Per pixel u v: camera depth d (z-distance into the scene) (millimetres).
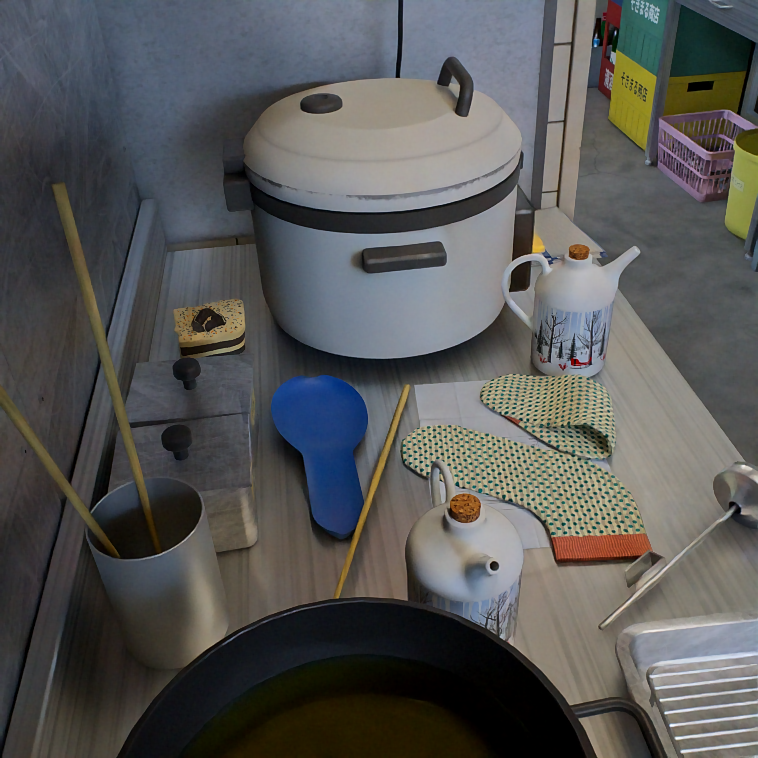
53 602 556
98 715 575
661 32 3183
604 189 3179
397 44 1045
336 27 1024
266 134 826
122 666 607
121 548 609
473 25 1044
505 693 499
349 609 519
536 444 786
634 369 878
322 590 656
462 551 536
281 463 780
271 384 883
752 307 2454
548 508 711
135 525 611
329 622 523
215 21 1001
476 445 781
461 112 818
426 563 541
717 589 641
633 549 670
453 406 838
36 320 620
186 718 489
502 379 862
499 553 539
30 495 567
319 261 818
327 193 766
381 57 1052
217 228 1160
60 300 687
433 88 886
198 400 736
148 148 1081
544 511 708
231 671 507
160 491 601
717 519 665
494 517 560
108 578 551
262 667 520
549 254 1077
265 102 1066
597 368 866
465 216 797
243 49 1024
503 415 819
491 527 548
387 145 774
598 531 687
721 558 666
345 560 655
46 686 504
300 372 899
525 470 751
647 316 2437
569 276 817
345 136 788
